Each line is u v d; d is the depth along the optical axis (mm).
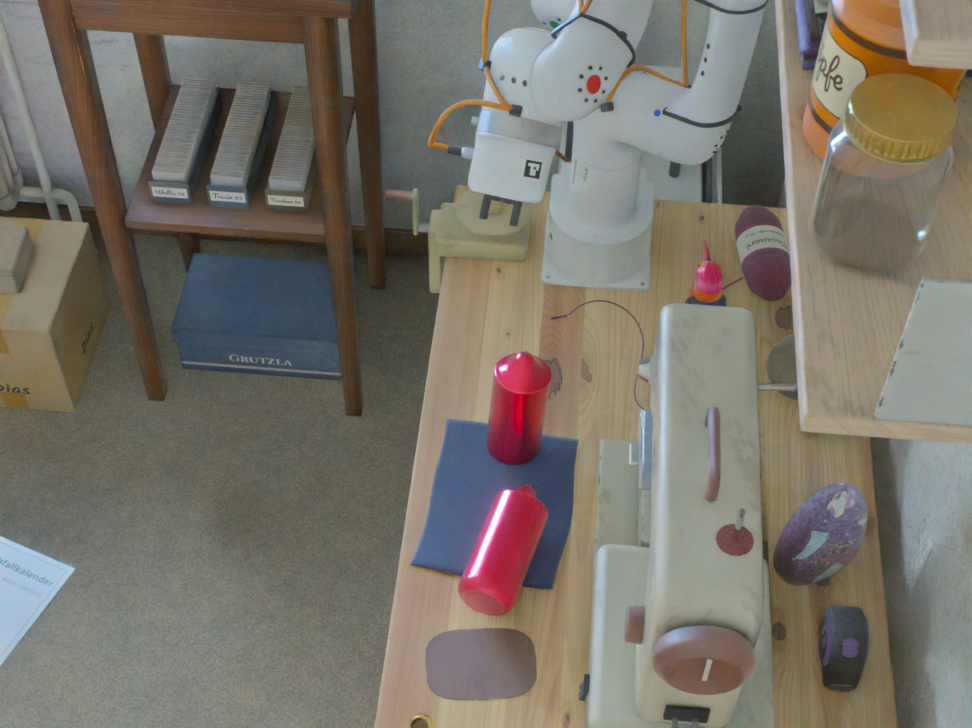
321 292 2646
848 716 1435
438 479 1604
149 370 2559
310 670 2289
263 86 2400
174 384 2650
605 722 1347
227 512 2475
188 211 2295
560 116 1363
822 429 956
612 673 1377
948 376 908
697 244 1844
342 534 2451
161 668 2288
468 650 1473
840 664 1421
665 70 2345
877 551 1557
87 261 2610
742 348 1372
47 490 2498
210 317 2603
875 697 1448
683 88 1604
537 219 1869
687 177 2186
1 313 2459
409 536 1560
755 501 1268
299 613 2354
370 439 2578
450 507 1583
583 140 1657
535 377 1530
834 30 1032
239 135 2323
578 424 1659
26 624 2332
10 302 2475
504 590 1459
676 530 1246
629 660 1386
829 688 1449
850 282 1023
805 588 1527
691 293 1635
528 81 1361
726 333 1384
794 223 1060
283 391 2644
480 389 1690
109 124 2688
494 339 1739
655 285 1798
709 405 1330
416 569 1534
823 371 971
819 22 1154
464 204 1804
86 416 2601
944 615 1391
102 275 2701
